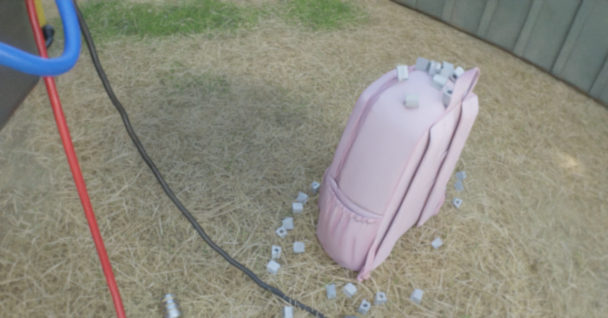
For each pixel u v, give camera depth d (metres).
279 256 0.777
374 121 0.595
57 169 0.888
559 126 1.243
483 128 1.161
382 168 0.598
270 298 0.713
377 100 0.598
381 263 0.789
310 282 0.745
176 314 0.639
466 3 1.691
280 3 1.791
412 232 0.856
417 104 0.553
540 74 1.535
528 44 1.565
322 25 1.591
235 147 0.996
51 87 0.479
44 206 0.814
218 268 0.752
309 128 1.097
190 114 1.104
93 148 0.971
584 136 1.217
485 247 0.830
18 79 0.357
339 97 1.225
